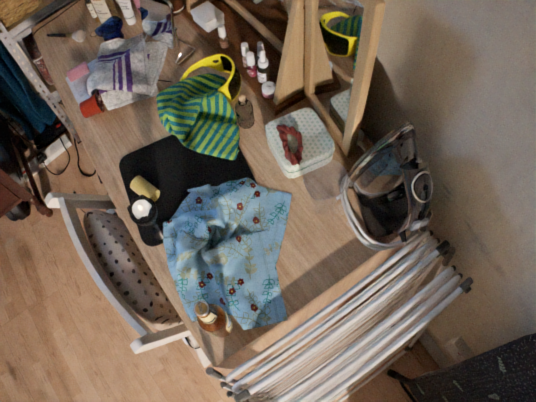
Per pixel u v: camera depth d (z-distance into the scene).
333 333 0.775
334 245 0.886
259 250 0.888
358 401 1.433
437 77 0.670
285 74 0.918
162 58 1.107
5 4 1.155
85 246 0.949
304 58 0.909
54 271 1.697
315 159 0.906
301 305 0.844
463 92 0.633
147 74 1.076
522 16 0.431
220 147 0.972
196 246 0.860
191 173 0.966
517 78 0.506
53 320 1.615
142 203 0.795
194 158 0.980
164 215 0.932
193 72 1.085
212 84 1.054
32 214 1.809
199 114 1.025
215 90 0.974
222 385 0.802
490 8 0.472
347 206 0.904
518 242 0.706
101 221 0.999
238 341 0.824
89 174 1.864
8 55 1.554
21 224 1.794
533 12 0.410
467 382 0.873
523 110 0.530
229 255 0.853
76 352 1.560
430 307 1.036
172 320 0.963
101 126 1.042
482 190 0.733
